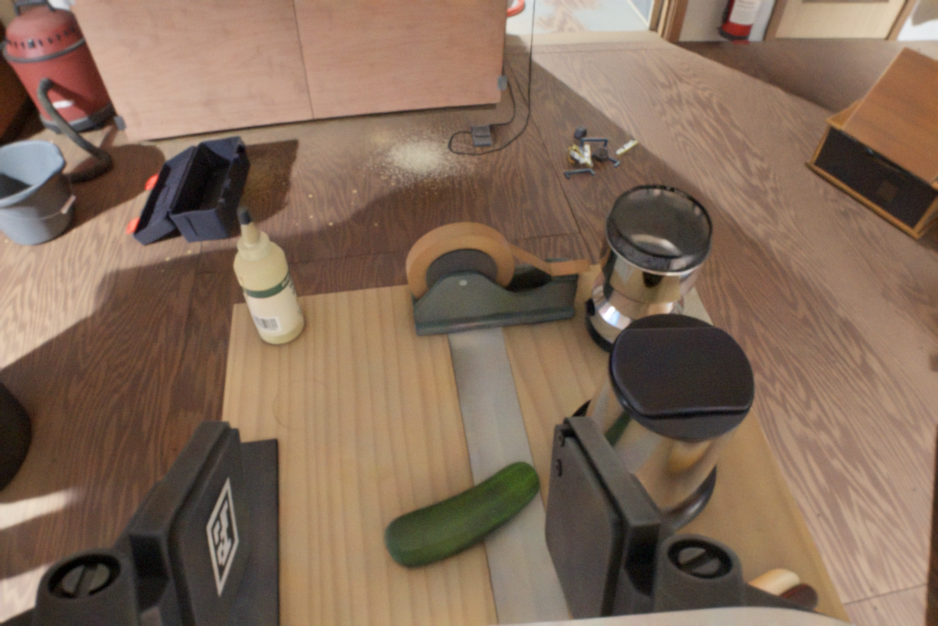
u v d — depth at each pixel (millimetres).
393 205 2042
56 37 2062
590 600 98
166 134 2198
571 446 113
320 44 2038
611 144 2277
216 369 1613
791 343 1668
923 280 1831
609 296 622
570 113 2413
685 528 536
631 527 88
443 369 652
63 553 1276
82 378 1588
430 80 2212
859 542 1292
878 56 2860
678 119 2402
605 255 582
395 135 2307
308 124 2351
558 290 667
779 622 53
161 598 79
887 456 1431
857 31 2938
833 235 1965
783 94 2567
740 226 1986
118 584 74
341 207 2037
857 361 1624
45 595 71
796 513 541
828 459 1431
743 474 569
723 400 406
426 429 605
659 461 426
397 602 497
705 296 1783
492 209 2028
